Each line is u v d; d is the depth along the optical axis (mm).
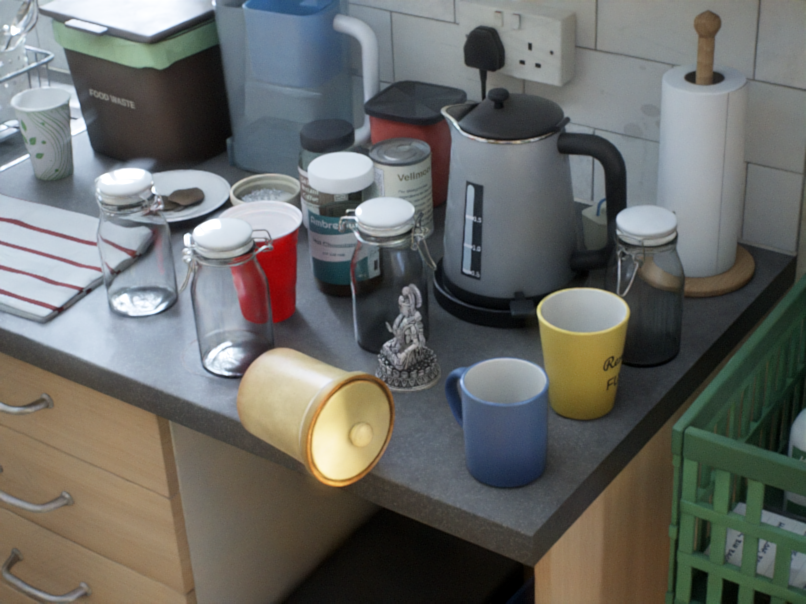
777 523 1465
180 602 1784
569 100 1832
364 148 2065
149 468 1694
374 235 1531
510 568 1958
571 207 1626
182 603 1782
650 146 1793
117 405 1675
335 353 1604
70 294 1727
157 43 1898
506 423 1342
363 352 1603
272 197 1877
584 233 1765
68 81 2338
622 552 1523
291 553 1938
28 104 2020
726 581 1399
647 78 1753
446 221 1655
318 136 1758
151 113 1963
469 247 1617
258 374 1418
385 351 1543
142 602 1836
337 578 1957
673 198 1649
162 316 1689
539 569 1389
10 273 1784
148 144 2000
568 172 1609
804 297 1540
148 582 1806
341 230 1563
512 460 1364
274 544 1899
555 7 1783
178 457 1688
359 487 1436
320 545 1993
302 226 1868
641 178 1821
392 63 1971
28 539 1934
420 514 1401
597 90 1802
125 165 2052
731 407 1454
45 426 1785
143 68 1925
